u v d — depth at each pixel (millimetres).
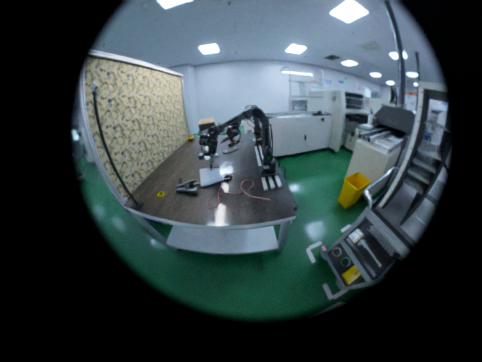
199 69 4292
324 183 1504
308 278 373
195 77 4367
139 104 579
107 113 278
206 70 4380
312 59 4358
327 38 2283
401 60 620
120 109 387
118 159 352
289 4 1215
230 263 551
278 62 4858
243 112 568
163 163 829
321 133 2315
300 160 2233
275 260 589
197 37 2049
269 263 565
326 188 1396
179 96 1254
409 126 708
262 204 500
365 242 295
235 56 4005
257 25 1981
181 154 1028
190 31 1696
